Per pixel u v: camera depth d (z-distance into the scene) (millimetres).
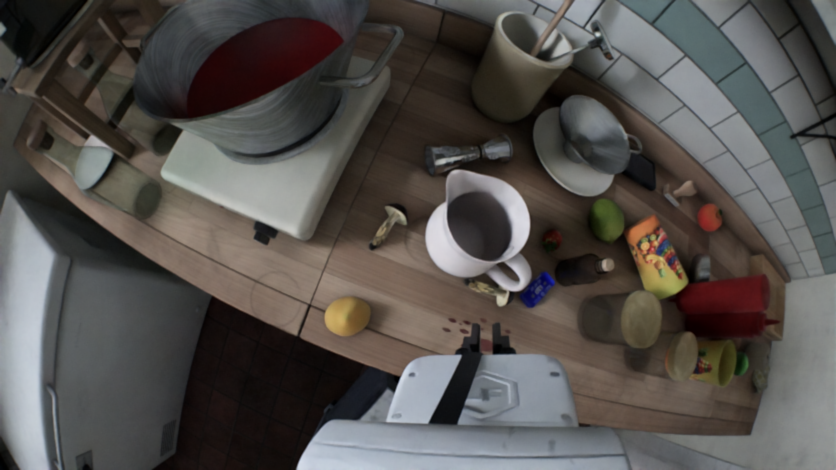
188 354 992
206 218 350
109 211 319
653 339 305
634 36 288
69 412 331
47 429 227
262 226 311
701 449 632
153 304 717
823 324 314
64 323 349
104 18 203
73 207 663
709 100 299
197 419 1029
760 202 387
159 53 193
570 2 257
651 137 439
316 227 372
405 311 372
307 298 357
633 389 404
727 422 436
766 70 173
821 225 266
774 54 141
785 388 400
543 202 425
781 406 388
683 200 488
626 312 307
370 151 398
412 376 168
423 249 388
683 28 225
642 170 461
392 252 381
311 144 321
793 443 273
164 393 837
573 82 420
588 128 417
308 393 1144
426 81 431
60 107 153
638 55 314
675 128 396
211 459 1003
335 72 231
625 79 369
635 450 1054
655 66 313
